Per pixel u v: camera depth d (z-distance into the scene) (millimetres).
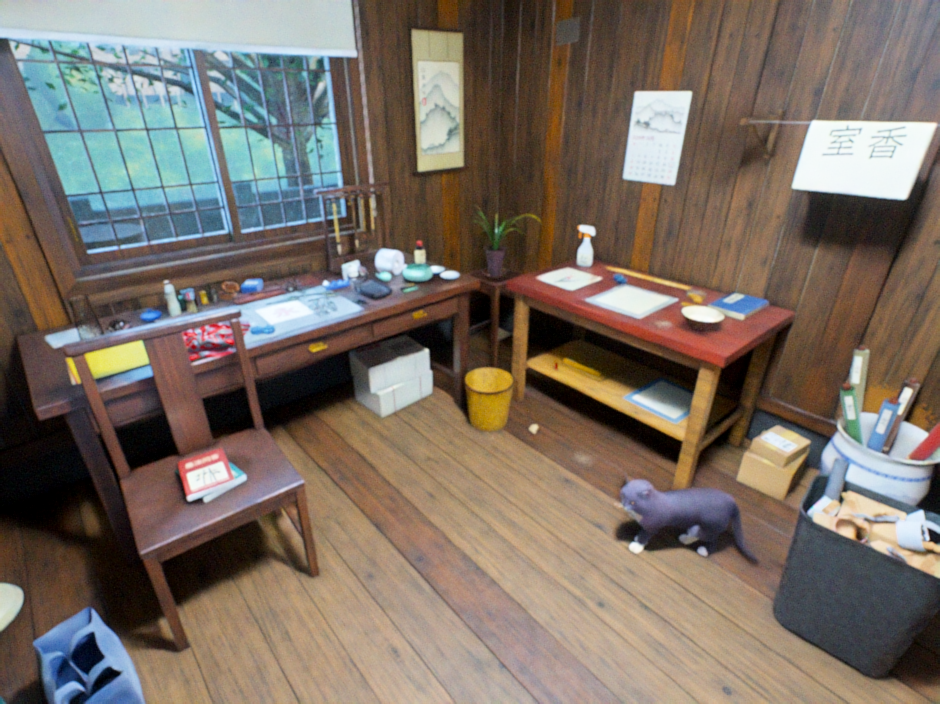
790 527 2225
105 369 1862
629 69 2661
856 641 1650
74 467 2467
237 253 2593
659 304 2462
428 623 1826
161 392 1792
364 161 2861
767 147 2260
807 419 2498
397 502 2355
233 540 2166
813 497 1812
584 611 1867
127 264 2342
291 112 2591
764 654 1734
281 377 3012
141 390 1857
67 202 2186
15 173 1970
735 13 2246
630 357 3192
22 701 1623
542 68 3051
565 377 2861
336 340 2320
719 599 1914
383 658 1717
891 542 1566
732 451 2682
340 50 2548
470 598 1913
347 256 2893
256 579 1994
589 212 3100
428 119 3037
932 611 1486
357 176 2900
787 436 2415
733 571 2023
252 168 2561
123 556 2101
